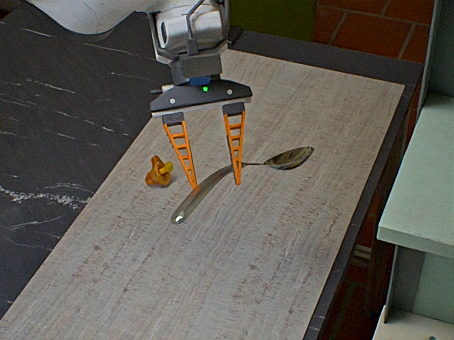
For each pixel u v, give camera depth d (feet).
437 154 2.373
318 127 4.850
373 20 10.384
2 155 4.745
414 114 8.958
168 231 4.251
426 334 3.233
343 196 4.412
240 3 8.549
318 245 4.154
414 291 3.220
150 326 3.804
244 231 4.238
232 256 4.112
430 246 2.148
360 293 7.135
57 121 4.966
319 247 4.143
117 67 5.372
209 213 4.341
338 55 5.414
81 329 3.800
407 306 3.293
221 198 4.423
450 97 2.571
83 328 3.804
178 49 3.151
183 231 4.248
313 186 4.476
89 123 4.945
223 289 3.956
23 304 3.917
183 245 4.175
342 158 4.640
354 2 10.716
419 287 3.208
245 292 3.940
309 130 4.831
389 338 3.224
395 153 5.682
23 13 5.900
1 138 4.859
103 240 4.214
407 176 2.307
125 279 4.018
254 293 3.934
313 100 5.044
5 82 5.278
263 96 5.086
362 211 4.339
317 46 5.498
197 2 3.136
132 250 4.158
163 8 3.144
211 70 2.935
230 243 4.178
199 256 4.118
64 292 3.966
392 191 2.264
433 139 2.423
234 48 5.504
